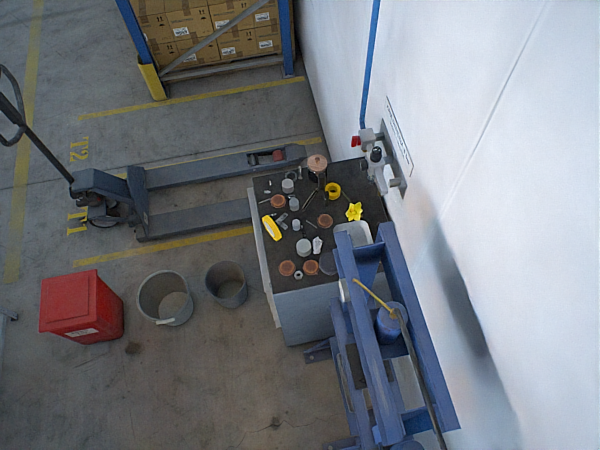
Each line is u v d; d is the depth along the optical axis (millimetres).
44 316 2420
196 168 3269
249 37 3536
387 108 1725
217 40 3501
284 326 2309
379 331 1260
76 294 2465
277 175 2130
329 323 2434
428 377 1177
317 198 2066
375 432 1620
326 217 1998
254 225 2049
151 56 3437
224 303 2749
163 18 3250
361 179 2104
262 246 2000
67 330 2464
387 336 1255
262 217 2031
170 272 2713
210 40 3349
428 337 1223
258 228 2041
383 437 1226
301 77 3751
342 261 1331
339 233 1373
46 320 2404
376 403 1265
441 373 1179
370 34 1474
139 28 3214
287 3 3175
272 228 1883
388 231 1370
